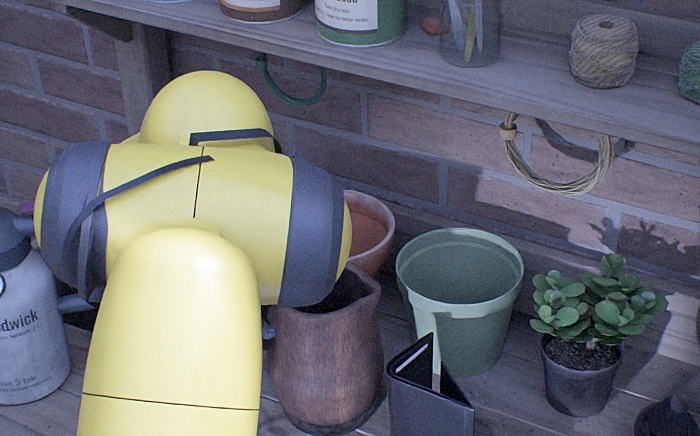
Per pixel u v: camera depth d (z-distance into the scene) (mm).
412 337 1483
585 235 1507
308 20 1389
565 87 1246
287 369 1357
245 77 1646
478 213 1571
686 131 1170
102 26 1559
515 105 1235
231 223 816
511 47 1321
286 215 826
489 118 1488
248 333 751
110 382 727
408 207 1625
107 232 798
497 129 1488
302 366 1340
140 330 726
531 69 1279
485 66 1288
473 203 1566
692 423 1359
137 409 717
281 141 1678
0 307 1372
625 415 1416
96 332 752
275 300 854
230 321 739
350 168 1641
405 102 1538
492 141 1501
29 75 1866
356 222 1573
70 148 840
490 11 1368
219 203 818
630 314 1332
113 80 1779
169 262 737
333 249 834
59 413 1446
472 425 1273
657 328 1479
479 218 1577
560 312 1359
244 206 820
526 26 1355
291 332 1327
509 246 1476
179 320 726
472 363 1460
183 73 1702
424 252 1506
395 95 1540
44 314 1413
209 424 723
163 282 733
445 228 1506
